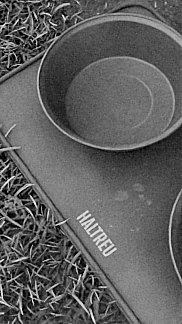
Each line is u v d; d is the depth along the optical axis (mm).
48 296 436
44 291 441
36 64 544
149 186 472
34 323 429
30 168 490
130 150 478
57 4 585
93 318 420
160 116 502
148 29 500
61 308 433
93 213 464
